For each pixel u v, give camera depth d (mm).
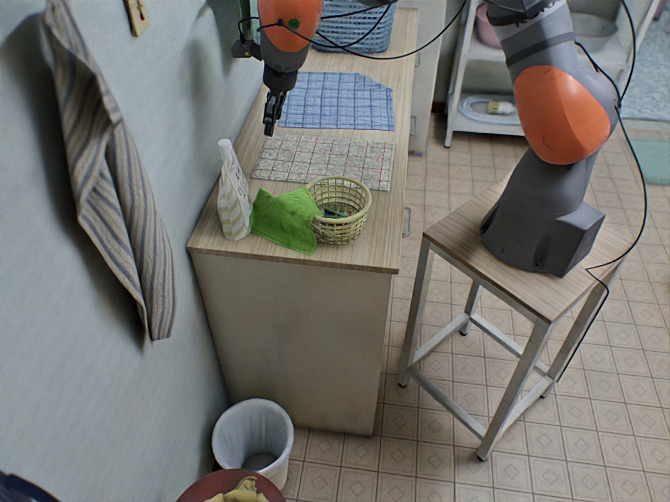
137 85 920
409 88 1724
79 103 672
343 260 1186
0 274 637
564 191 1174
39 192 692
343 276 1231
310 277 1249
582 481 1683
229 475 1248
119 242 814
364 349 1428
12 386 679
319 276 1242
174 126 1090
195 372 1378
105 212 776
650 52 3796
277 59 1109
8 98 621
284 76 1153
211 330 1461
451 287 2240
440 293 2217
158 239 896
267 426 1621
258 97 1675
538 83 1019
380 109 1630
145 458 1118
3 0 598
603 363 1988
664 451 1754
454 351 2018
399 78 1770
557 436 1786
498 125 2846
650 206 2619
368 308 1302
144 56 935
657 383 1931
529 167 1209
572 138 1015
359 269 1188
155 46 972
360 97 1680
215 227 1256
